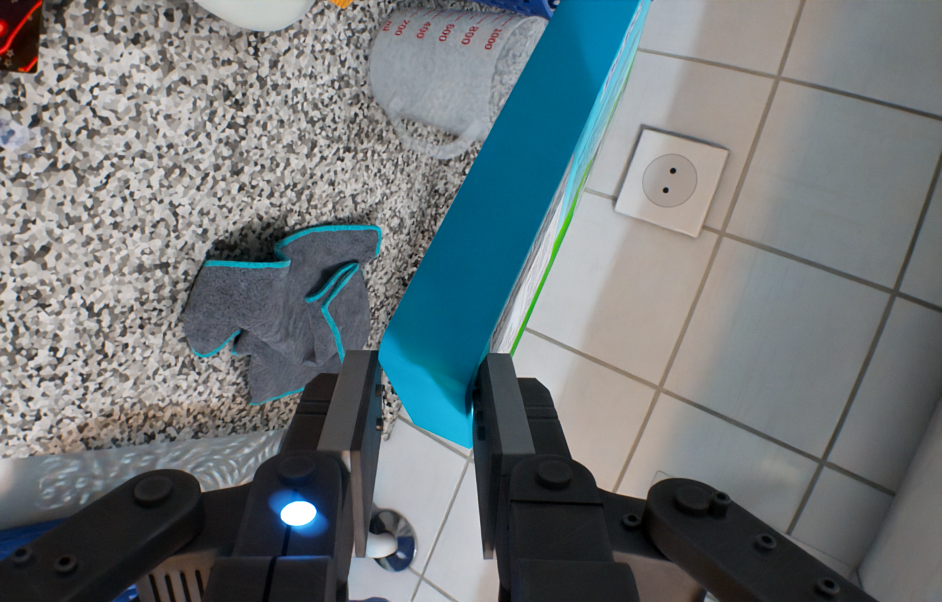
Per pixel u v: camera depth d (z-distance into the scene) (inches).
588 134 5.84
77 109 13.24
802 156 19.04
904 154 17.38
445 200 25.54
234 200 17.99
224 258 18.47
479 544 23.96
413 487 25.81
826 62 18.77
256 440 25.47
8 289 13.35
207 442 23.17
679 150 20.95
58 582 2.35
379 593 26.26
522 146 5.07
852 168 18.19
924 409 16.56
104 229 14.92
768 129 19.67
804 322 18.66
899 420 16.91
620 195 21.96
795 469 18.39
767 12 19.87
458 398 4.55
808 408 18.37
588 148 6.46
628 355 21.61
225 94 16.38
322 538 2.76
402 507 26.01
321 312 21.23
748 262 19.74
